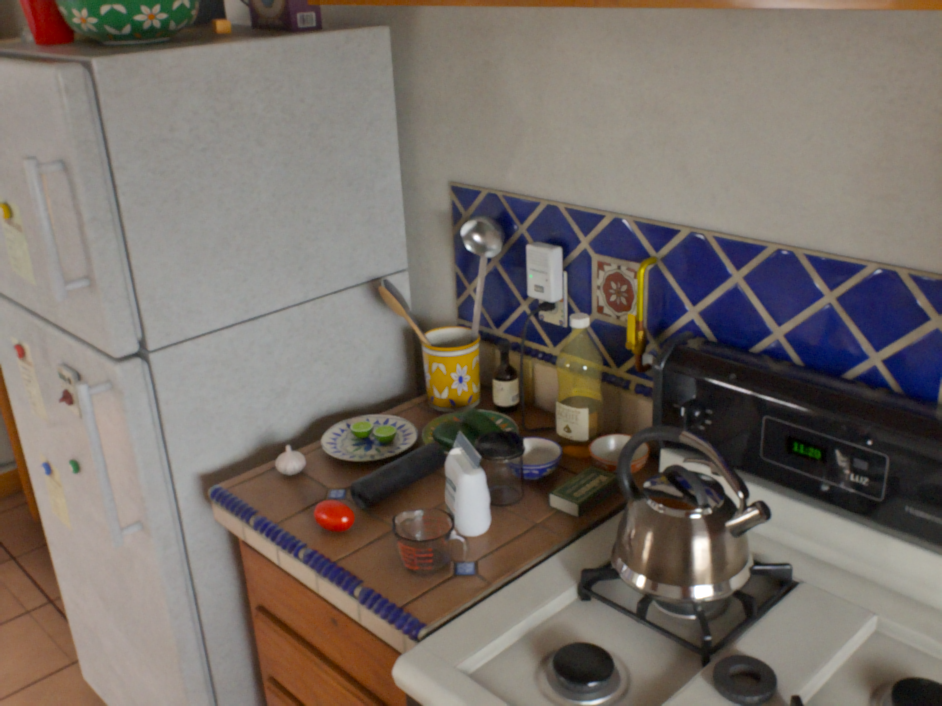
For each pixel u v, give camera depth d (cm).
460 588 146.0
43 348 196.2
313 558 154.9
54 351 191.7
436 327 219.4
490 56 181.5
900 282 136.6
